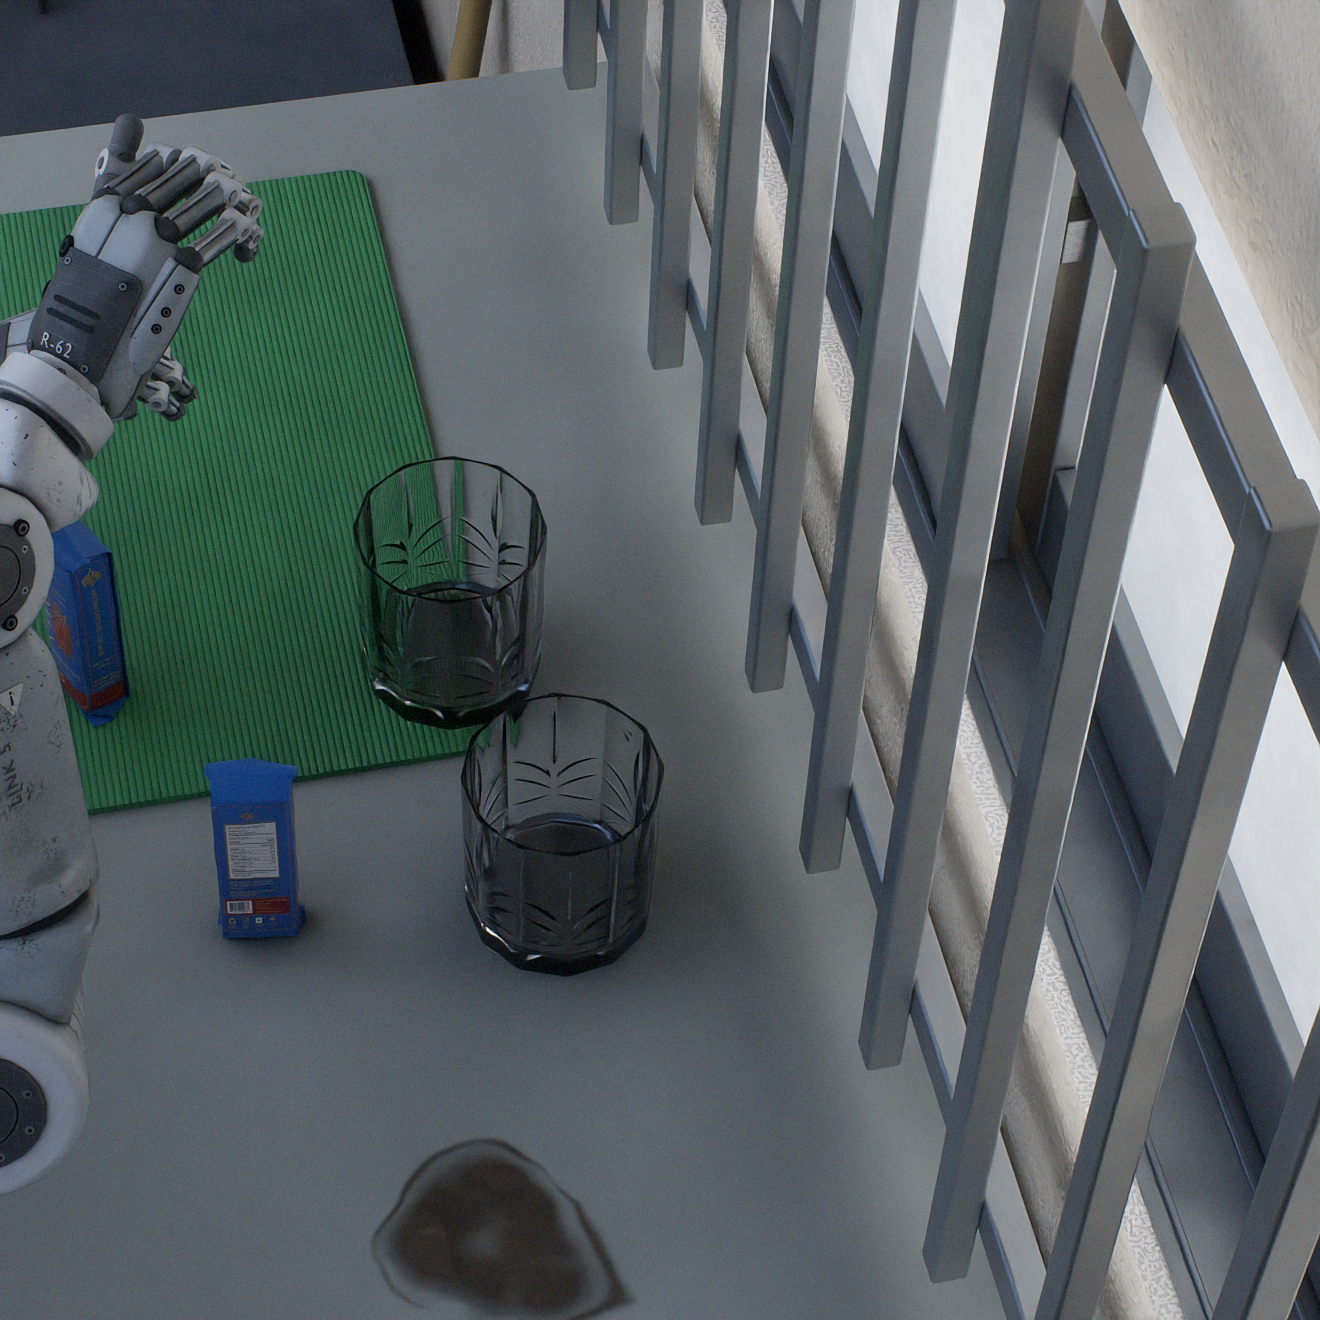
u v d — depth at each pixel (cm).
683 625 166.9
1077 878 145.3
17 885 120.2
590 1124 149.7
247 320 177.7
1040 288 141.7
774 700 164.3
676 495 172.1
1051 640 110.2
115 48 278.6
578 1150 148.8
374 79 277.6
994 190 108.8
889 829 148.9
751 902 157.1
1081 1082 139.3
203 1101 149.6
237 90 276.1
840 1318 144.4
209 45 279.3
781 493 149.8
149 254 117.6
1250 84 102.8
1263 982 134.8
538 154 186.7
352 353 176.6
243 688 163.0
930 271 155.2
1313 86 97.9
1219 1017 139.7
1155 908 103.6
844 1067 151.9
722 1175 148.4
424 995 153.4
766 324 174.8
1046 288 141.8
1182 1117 138.3
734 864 158.4
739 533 170.7
